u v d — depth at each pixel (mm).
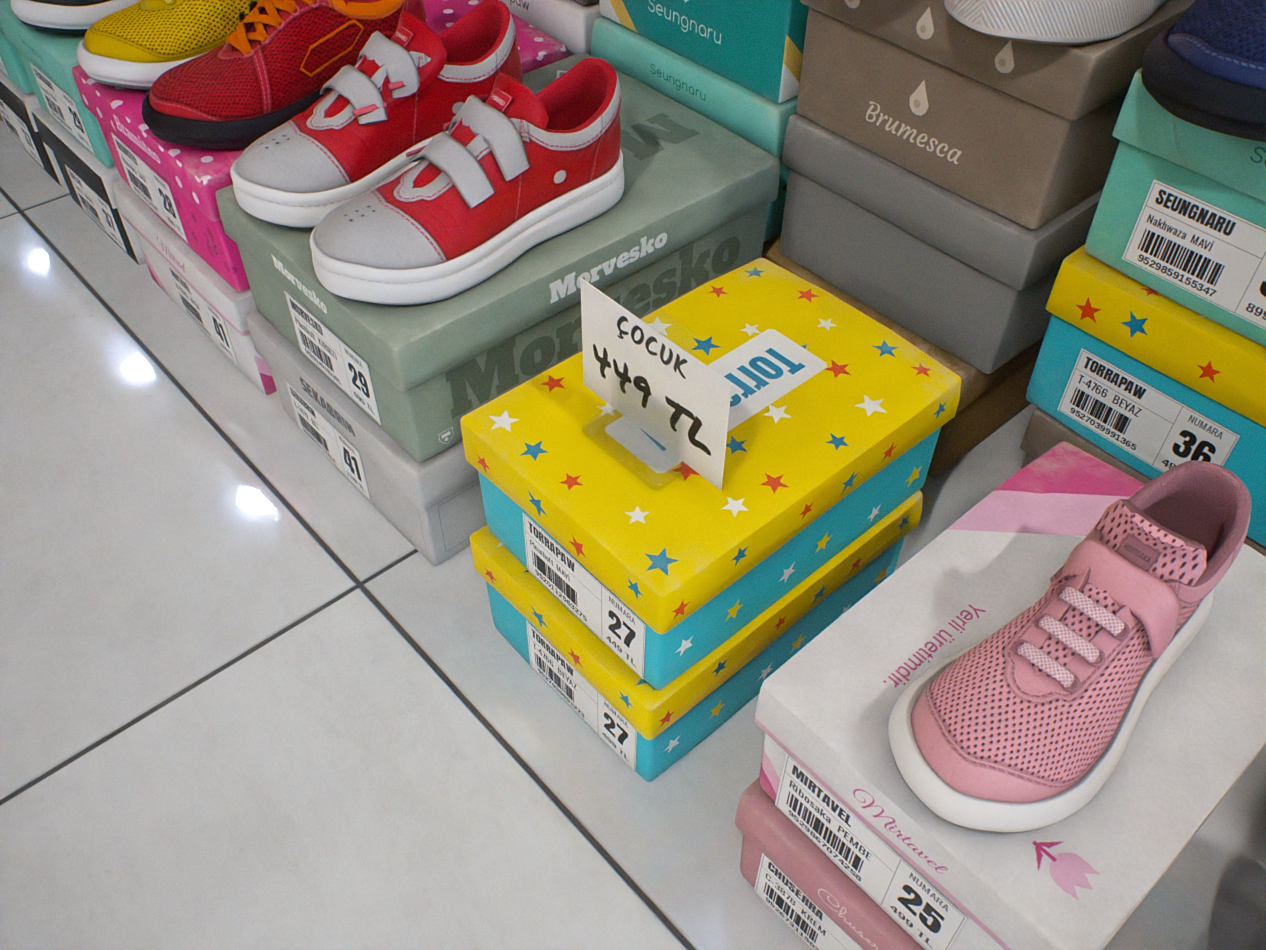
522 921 570
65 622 697
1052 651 417
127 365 874
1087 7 538
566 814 613
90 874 583
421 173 615
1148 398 627
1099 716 410
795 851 506
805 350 615
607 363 555
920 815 419
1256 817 619
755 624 594
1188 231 567
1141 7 563
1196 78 474
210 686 666
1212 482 452
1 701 656
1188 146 541
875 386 595
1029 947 400
